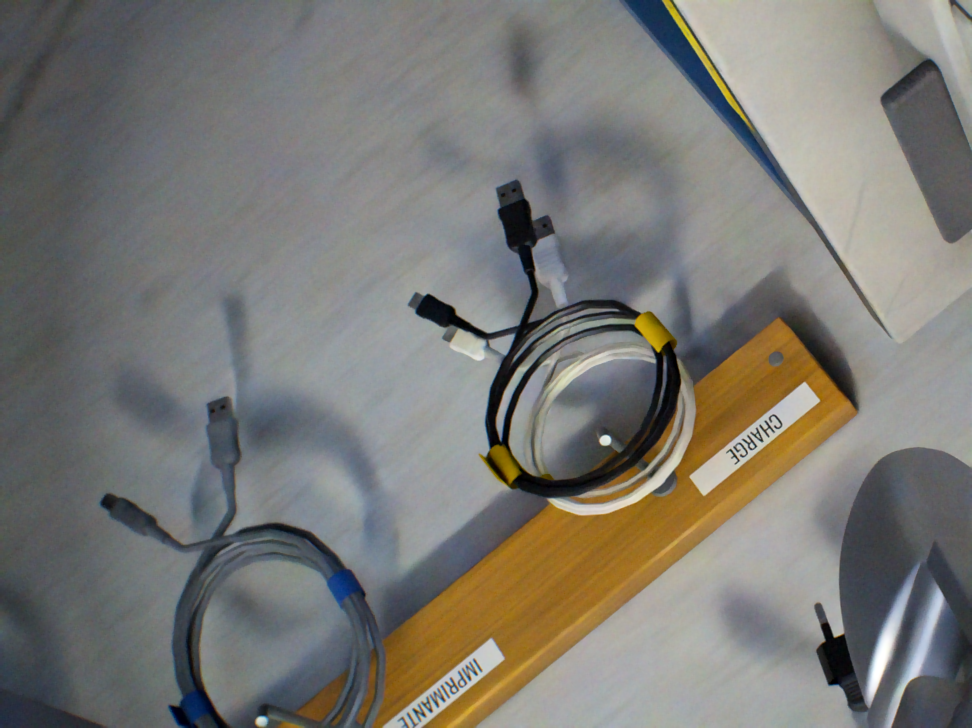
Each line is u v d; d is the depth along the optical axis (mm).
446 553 920
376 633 856
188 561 962
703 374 913
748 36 554
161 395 1005
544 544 881
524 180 985
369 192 1012
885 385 882
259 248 1021
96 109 1092
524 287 961
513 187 890
